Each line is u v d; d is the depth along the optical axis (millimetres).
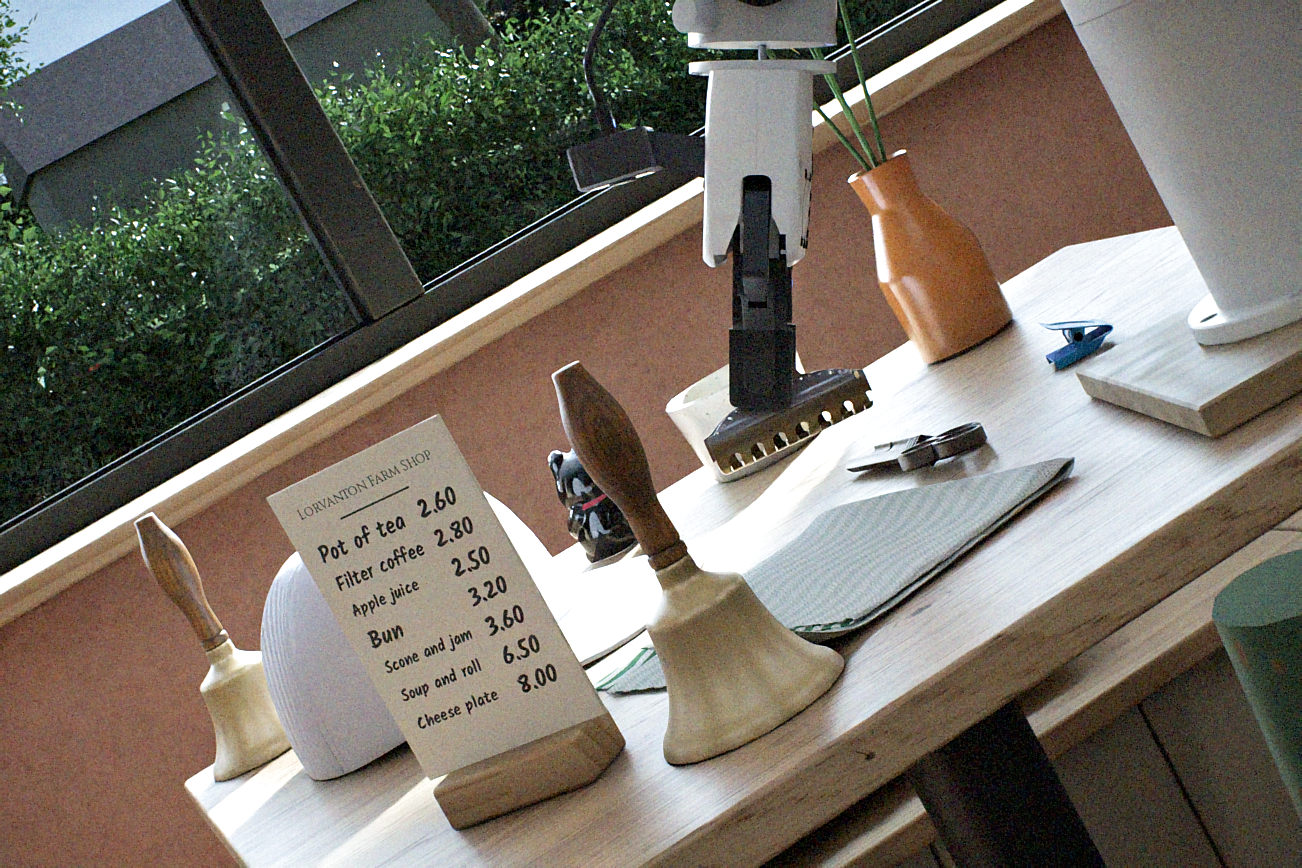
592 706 1014
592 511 1464
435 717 1051
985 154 2189
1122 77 1069
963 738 1246
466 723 1045
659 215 2055
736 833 879
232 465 1955
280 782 1355
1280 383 1003
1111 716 1713
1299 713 403
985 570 1002
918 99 2172
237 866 2003
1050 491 1068
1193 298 1294
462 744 1050
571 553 1559
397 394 1992
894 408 1446
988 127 2190
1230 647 409
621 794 972
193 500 1946
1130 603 923
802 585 1125
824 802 889
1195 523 930
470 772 1039
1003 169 2194
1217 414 1002
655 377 2104
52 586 1916
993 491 1098
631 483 962
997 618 928
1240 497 936
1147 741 1745
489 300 2172
